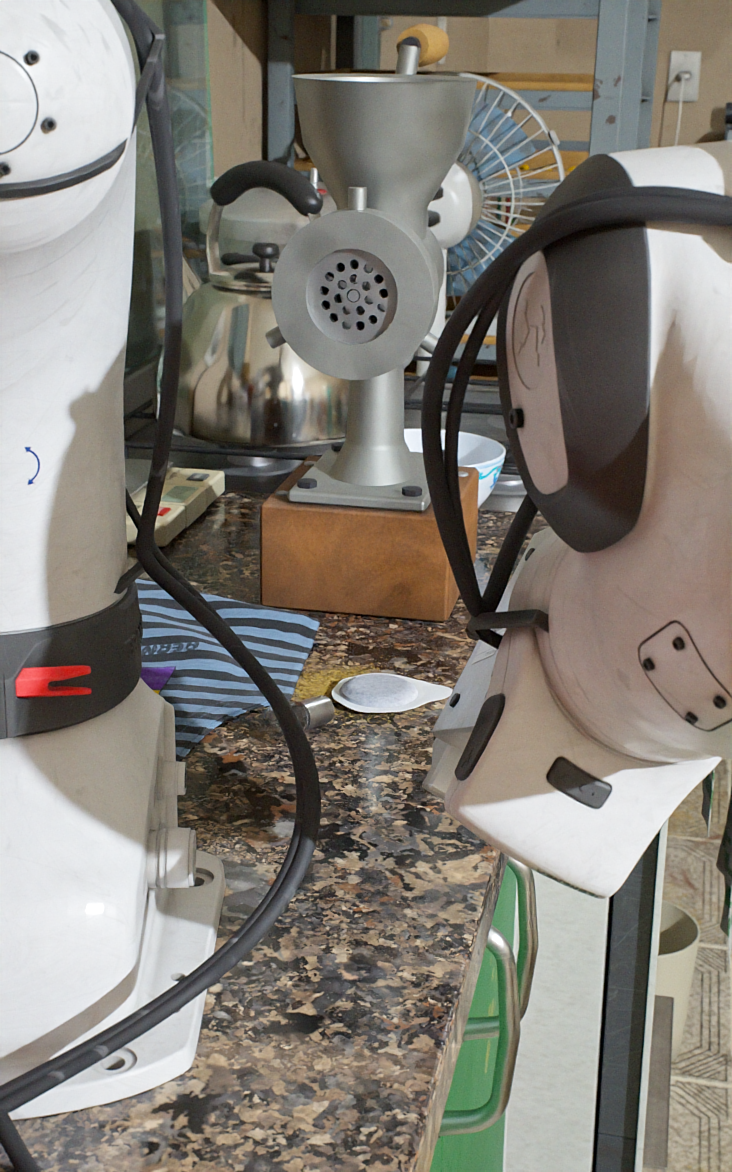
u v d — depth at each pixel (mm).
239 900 730
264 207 1596
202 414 1410
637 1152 1504
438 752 696
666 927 2192
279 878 599
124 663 663
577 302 459
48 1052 603
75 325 592
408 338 993
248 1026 640
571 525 487
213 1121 586
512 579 690
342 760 869
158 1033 619
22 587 629
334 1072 614
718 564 425
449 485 549
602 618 489
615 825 554
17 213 524
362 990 665
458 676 983
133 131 543
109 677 653
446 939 703
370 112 986
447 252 2073
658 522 454
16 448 608
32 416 605
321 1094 602
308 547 1067
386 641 1036
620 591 476
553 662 536
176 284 612
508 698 549
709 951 2404
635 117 2158
